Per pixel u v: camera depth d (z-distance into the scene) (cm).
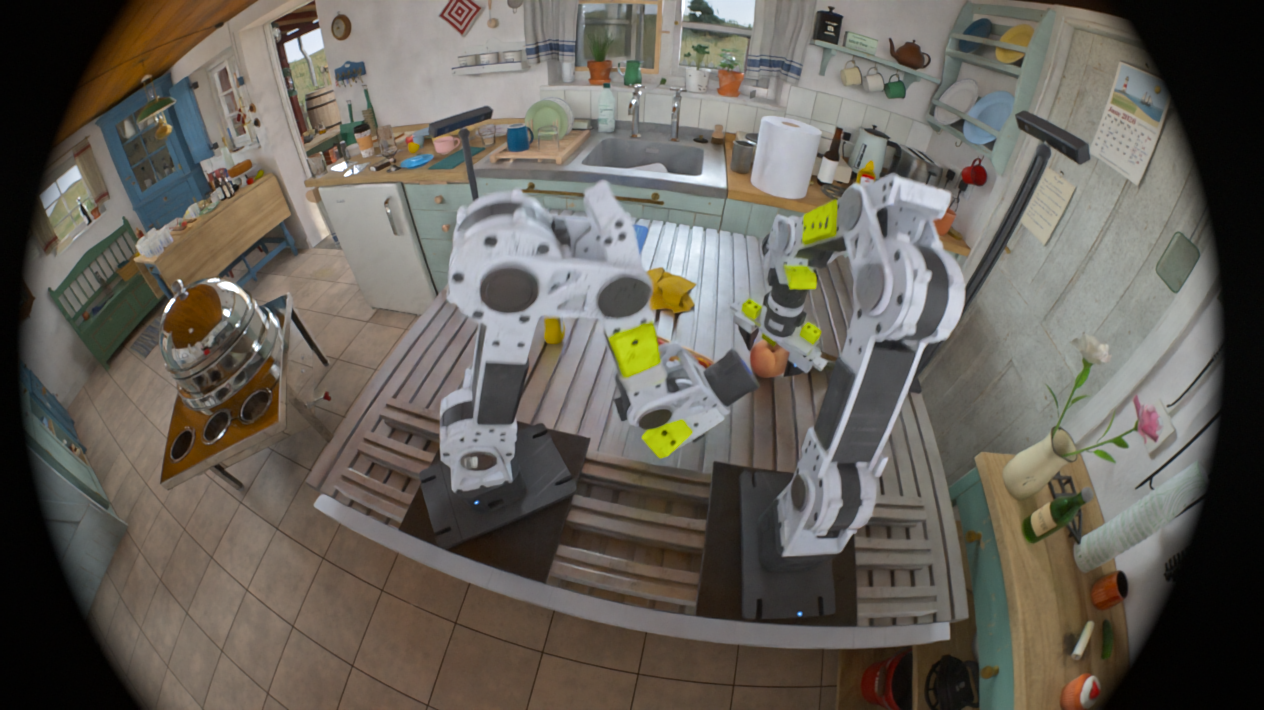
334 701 71.9
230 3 92.6
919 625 38.8
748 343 71.5
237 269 244.0
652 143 150.0
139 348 171.1
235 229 184.4
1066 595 33.1
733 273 98.4
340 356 177.4
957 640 56.1
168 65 124.5
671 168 155.8
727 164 132.8
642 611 44.4
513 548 45.6
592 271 26.2
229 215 176.6
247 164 184.9
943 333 24.4
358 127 142.7
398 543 48.5
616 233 25.4
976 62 80.1
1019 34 59.2
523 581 46.7
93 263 138.4
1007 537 44.6
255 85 159.3
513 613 103.7
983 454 57.4
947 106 102.8
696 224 130.8
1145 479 28.2
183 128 172.2
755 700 84.0
